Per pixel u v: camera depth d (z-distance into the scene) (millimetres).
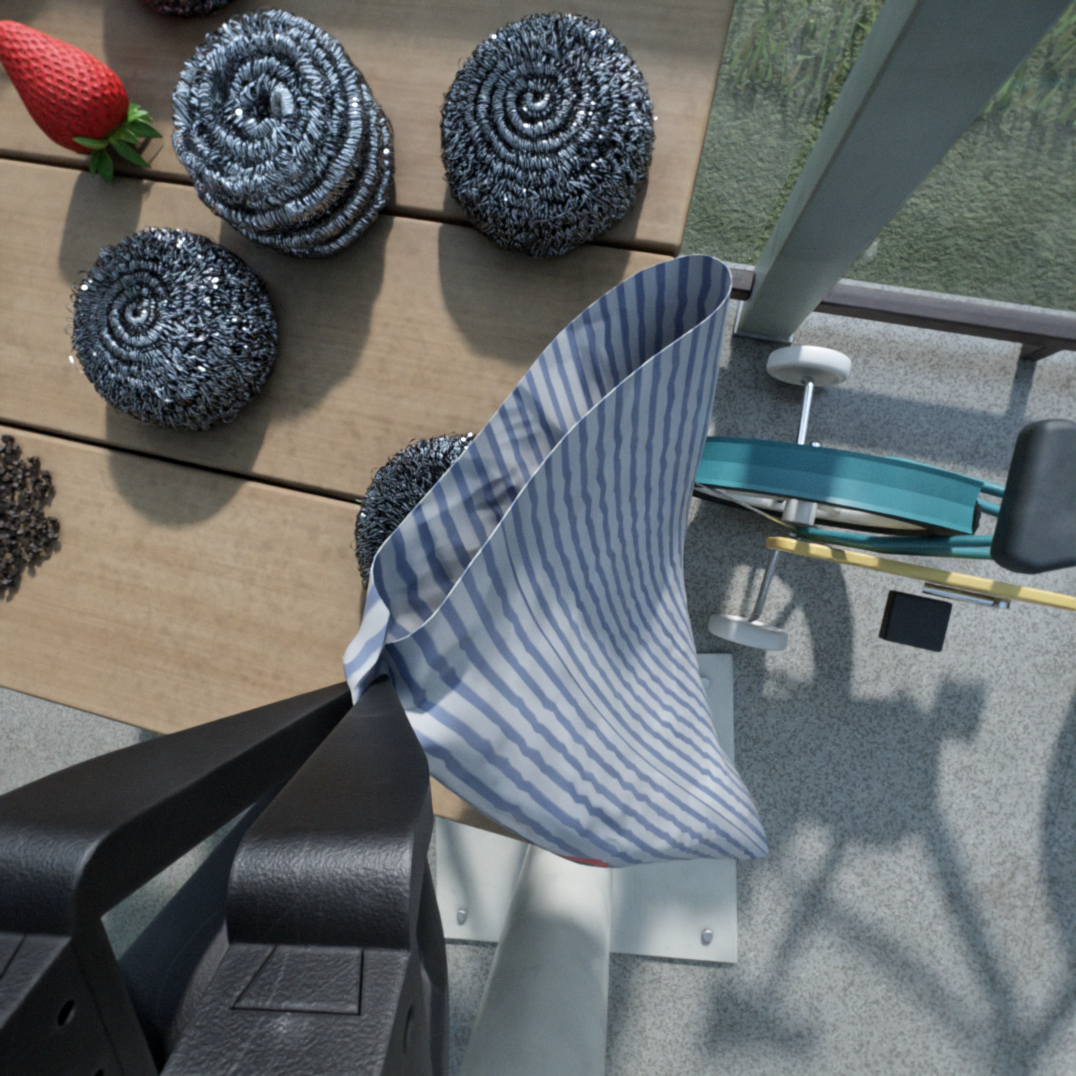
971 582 755
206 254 242
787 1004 1042
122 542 275
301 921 62
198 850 1209
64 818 70
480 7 250
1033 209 988
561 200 221
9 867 65
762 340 1047
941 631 841
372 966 60
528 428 179
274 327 258
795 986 1040
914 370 1011
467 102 218
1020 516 502
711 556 1060
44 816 70
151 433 273
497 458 167
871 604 1021
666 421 206
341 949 62
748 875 1052
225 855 104
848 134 529
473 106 218
